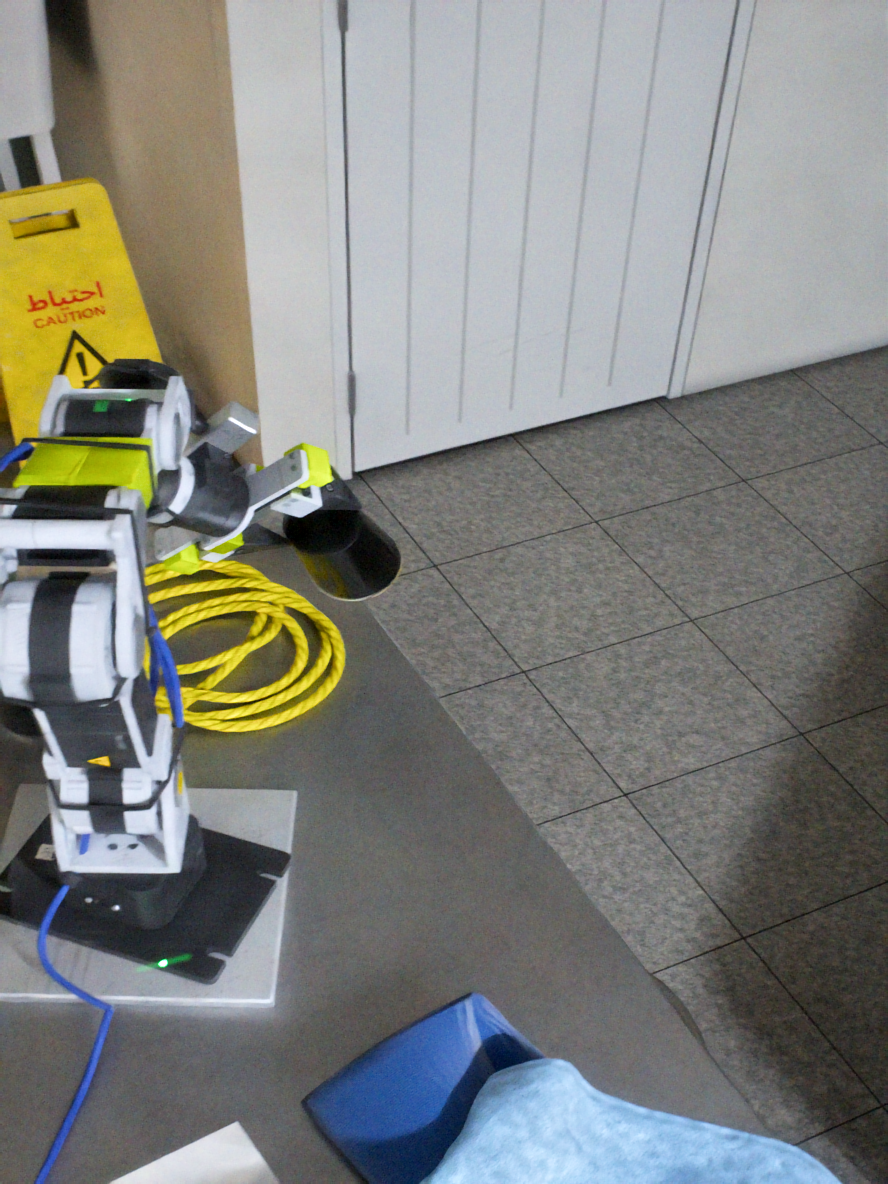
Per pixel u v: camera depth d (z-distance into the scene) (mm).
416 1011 1069
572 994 1082
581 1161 950
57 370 2539
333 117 2220
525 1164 926
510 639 2501
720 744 2344
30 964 1076
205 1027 1055
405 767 1234
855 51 2542
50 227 2476
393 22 2145
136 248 2921
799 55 2498
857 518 2753
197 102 2275
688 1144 995
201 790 1196
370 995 1078
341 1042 1050
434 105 2277
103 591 857
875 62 2579
